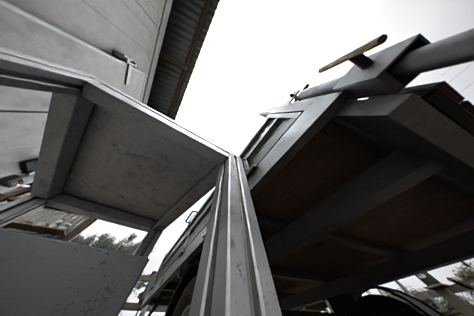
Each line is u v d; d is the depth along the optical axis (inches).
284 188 16.63
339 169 15.21
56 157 11.30
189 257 21.60
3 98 25.11
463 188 16.02
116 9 36.72
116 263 3.99
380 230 22.88
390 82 6.62
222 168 10.83
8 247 3.20
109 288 3.52
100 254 3.97
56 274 3.25
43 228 68.78
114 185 15.00
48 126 9.86
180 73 70.00
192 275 23.00
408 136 7.80
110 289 3.52
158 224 17.02
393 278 24.74
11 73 5.97
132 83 50.89
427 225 22.44
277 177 15.60
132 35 44.61
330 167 15.01
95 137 11.85
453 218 21.49
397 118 6.53
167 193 15.94
